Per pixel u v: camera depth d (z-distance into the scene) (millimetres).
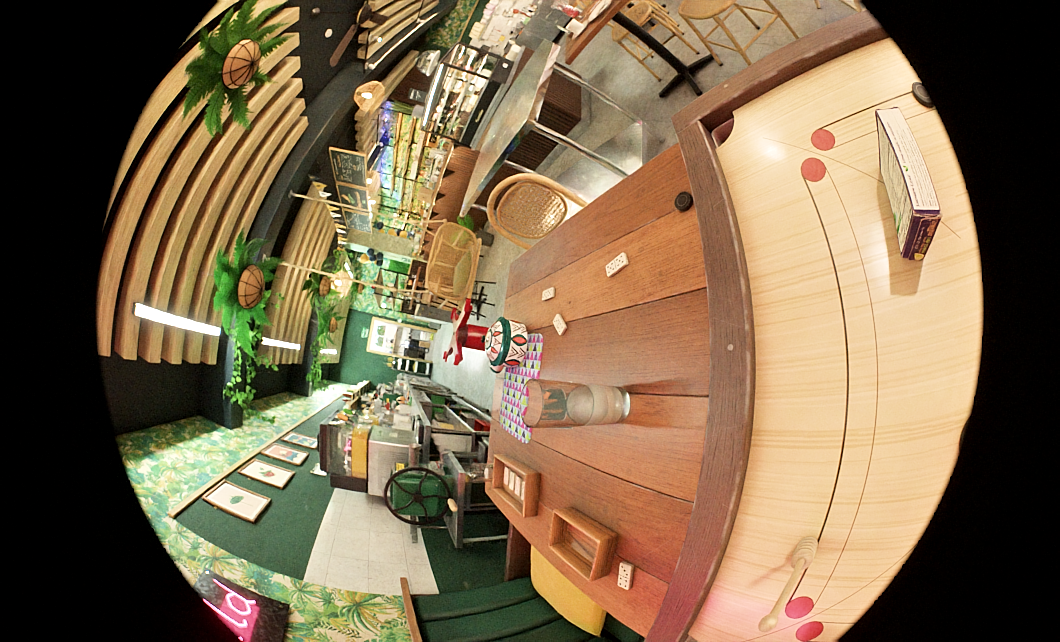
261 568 298
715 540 145
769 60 142
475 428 2442
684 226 345
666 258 368
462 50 5042
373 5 1402
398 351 10489
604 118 2014
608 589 271
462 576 857
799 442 131
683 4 636
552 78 2132
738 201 224
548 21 3813
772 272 186
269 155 1403
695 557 152
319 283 2831
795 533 96
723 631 83
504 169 3272
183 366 829
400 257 6061
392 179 6473
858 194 101
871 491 53
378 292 4441
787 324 167
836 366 119
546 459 522
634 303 411
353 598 463
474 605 581
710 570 132
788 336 164
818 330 139
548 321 641
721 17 811
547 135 987
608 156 1491
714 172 234
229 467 744
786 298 171
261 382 2463
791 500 115
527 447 600
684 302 328
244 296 1016
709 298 228
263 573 281
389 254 5912
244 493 655
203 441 741
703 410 268
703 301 302
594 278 517
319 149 2179
